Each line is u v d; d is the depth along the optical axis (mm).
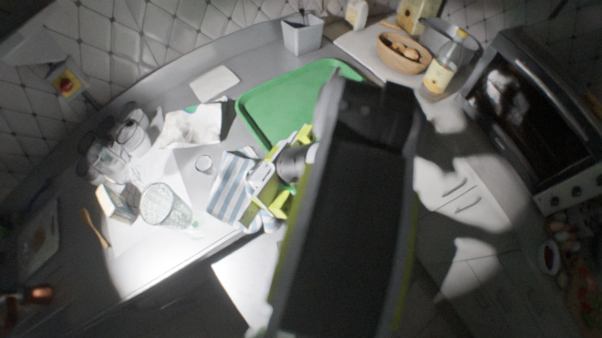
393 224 113
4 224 325
